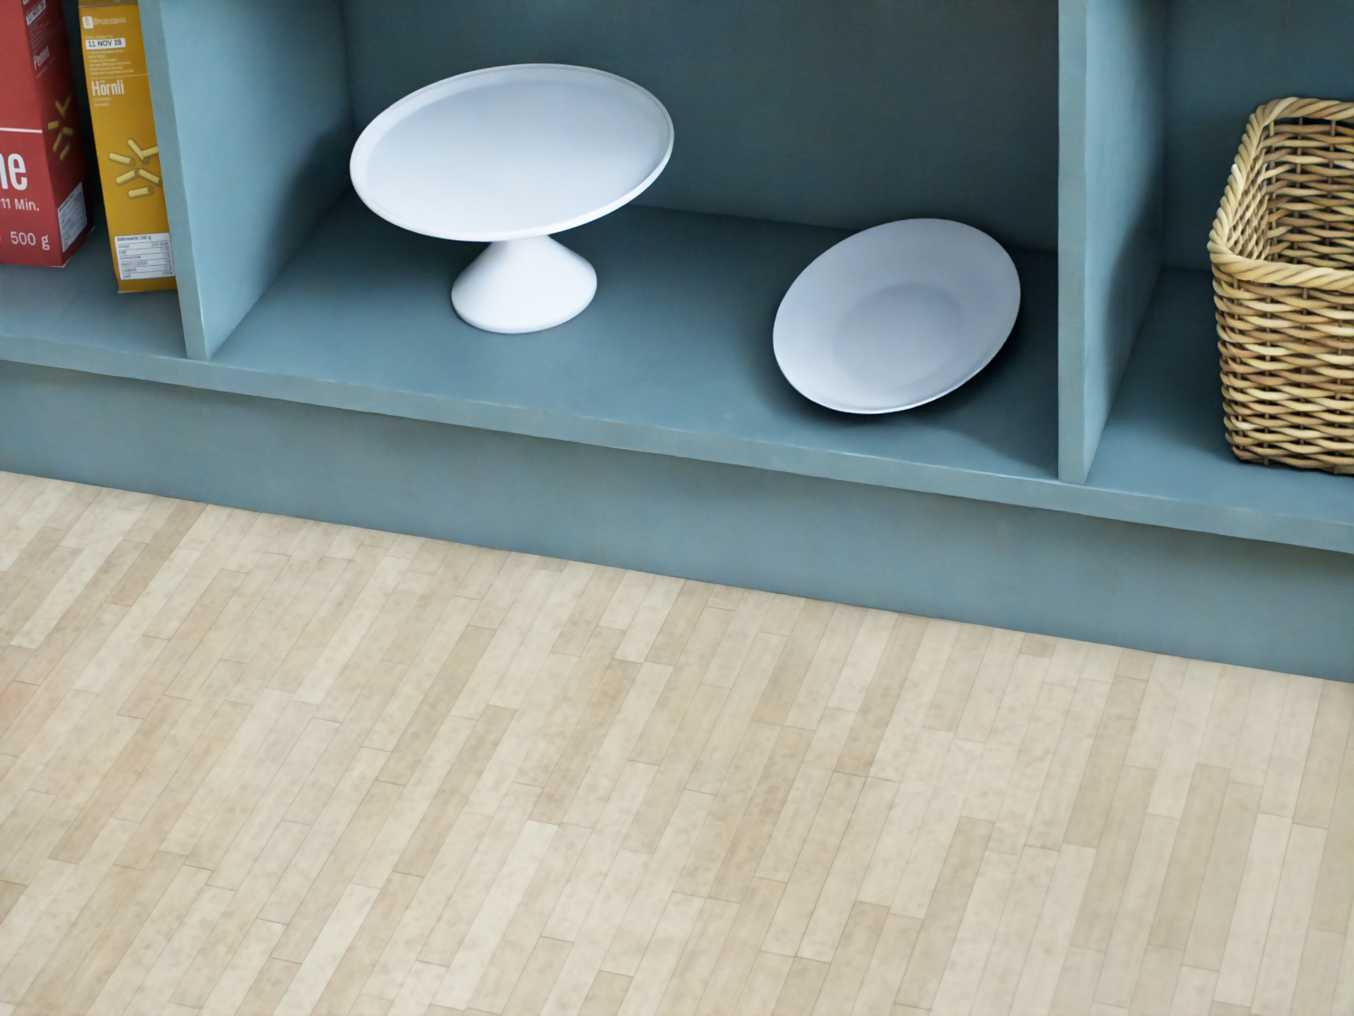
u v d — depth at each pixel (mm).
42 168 2207
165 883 1867
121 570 2147
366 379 2081
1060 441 1905
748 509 2044
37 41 2176
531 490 2100
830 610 2045
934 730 1932
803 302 2094
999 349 2011
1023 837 1842
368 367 2094
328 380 2084
